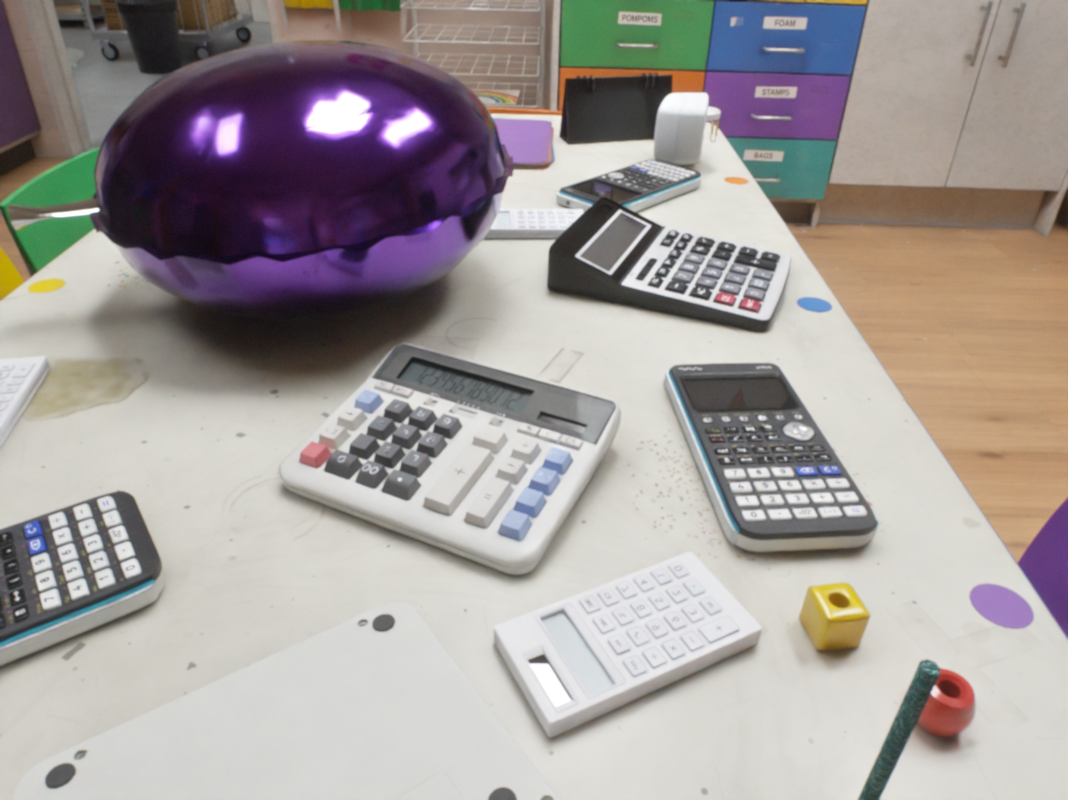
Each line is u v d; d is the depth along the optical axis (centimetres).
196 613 40.3
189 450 51.8
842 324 68.9
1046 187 245.0
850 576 43.5
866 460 52.5
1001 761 34.3
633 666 36.7
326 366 61.1
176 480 49.2
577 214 87.1
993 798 32.9
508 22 274.4
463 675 34.4
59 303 69.1
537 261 78.9
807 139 238.5
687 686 37.3
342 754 31.0
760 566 44.1
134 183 54.9
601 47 224.2
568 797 32.6
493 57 272.6
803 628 40.4
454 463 47.0
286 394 57.7
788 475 48.0
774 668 38.3
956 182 244.6
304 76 57.0
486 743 31.2
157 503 47.3
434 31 276.3
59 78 291.2
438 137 58.0
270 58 59.5
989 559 44.9
